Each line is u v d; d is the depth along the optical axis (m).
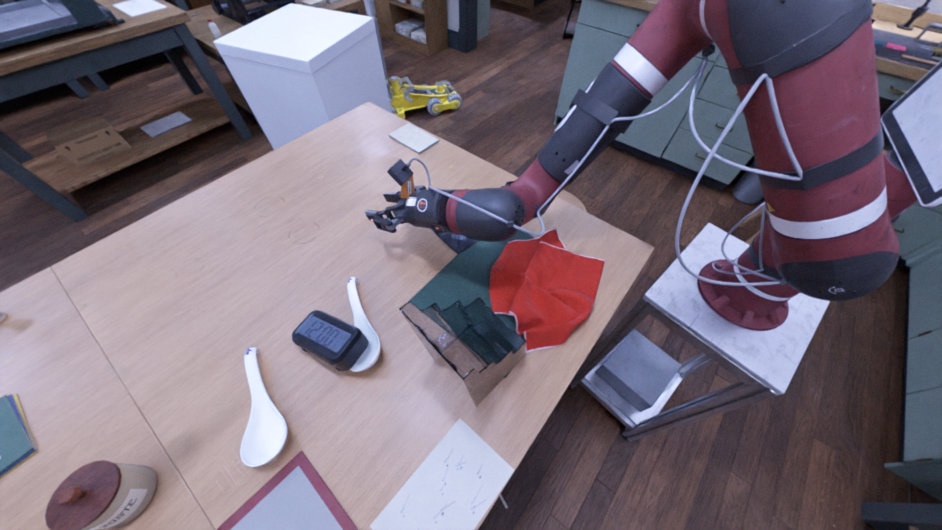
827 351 1.595
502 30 3.785
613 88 0.487
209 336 0.640
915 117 0.498
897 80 1.438
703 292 0.813
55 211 2.052
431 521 0.480
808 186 0.369
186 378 0.593
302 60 1.443
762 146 0.377
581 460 1.315
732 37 0.326
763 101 0.342
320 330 0.594
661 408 1.301
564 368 0.614
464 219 0.553
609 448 1.341
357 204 0.854
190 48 1.984
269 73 1.570
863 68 0.306
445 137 2.564
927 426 1.244
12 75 1.556
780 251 0.477
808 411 1.434
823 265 0.435
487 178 0.921
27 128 2.557
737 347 0.742
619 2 1.860
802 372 1.533
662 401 1.316
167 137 2.245
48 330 0.642
